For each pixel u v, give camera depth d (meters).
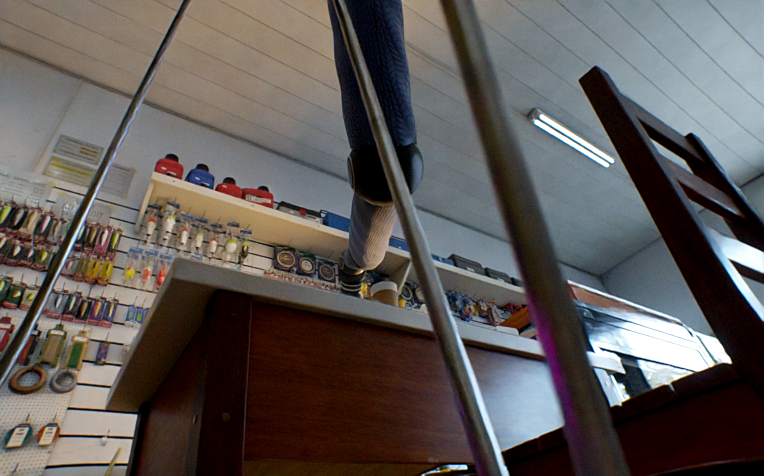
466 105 3.763
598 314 1.523
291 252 3.156
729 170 4.881
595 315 1.505
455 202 4.689
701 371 0.467
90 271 2.274
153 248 2.501
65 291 2.153
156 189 2.649
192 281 0.675
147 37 2.995
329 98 3.536
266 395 0.648
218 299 0.683
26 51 2.962
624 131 0.629
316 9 3.007
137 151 3.027
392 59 0.620
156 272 2.542
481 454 0.099
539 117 3.883
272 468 0.637
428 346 0.903
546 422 0.965
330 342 0.770
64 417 1.887
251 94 3.423
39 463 1.753
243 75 3.298
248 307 0.704
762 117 4.332
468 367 0.113
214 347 0.633
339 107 3.610
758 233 0.715
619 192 4.921
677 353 1.720
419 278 0.132
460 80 3.558
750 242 0.720
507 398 0.942
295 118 3.636
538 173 4.518
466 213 4.852
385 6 0.606
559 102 3.870
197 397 0.612
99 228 2.440
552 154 4.339
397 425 0.744
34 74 2.929
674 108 4.090
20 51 2.959
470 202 4.720
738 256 0.580
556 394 0.061
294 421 0.647
